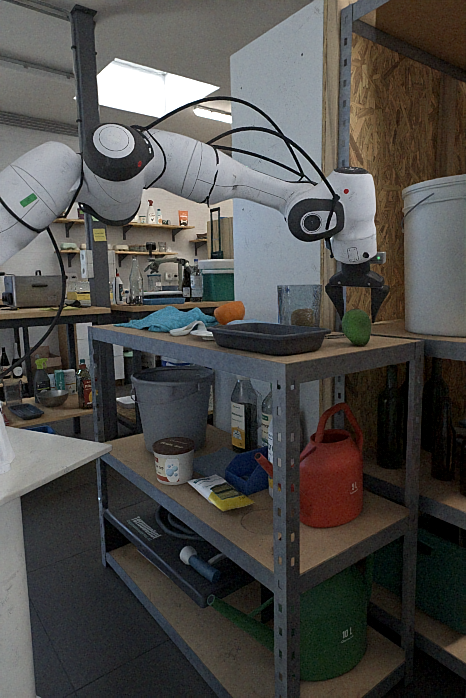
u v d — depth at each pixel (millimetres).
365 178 889
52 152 812
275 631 947
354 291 1453
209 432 1796
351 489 1113
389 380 1615
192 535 1466
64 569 1739
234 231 1675
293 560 976
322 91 1300
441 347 1106
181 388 1508
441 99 1602
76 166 835
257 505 1213
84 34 2745
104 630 1434
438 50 1453
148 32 2980
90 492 2362
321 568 966
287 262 1476
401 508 1185
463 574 1202
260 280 1589
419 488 1228
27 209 781
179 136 885
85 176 837
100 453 859
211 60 3368
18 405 2808
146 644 1376
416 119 1546
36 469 777
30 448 876
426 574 1285
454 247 1117
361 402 1534
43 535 1974
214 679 1171
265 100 1481
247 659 1221
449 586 1236
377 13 1241
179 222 5372
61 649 1366
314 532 1081
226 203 5913
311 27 1307
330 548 1017
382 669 1185
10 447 825
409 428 1161
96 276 2934
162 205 5384
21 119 4425
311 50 1315
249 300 1647
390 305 1572
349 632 1164
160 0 2648
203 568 1274
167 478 1339
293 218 924
